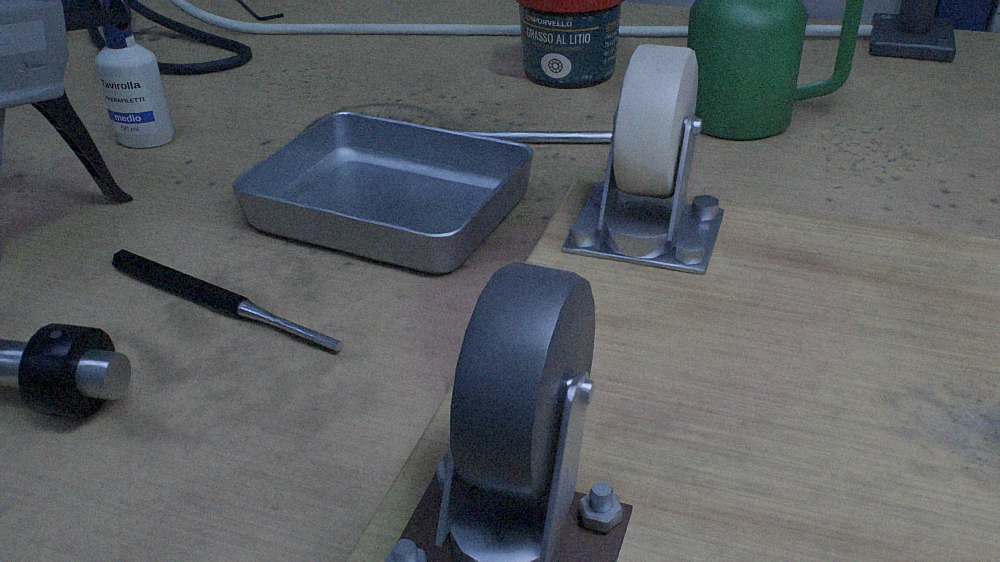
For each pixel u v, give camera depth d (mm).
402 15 821
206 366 427
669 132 412
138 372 424
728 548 306
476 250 501
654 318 410
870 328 399
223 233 523
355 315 456
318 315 456
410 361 425
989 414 354
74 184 577
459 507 301
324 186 559
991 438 343
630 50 735
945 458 336
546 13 645
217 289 460
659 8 816
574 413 283
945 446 341
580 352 298
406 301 464
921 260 441
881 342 391
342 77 703
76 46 781
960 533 308
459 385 264
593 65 667
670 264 439
